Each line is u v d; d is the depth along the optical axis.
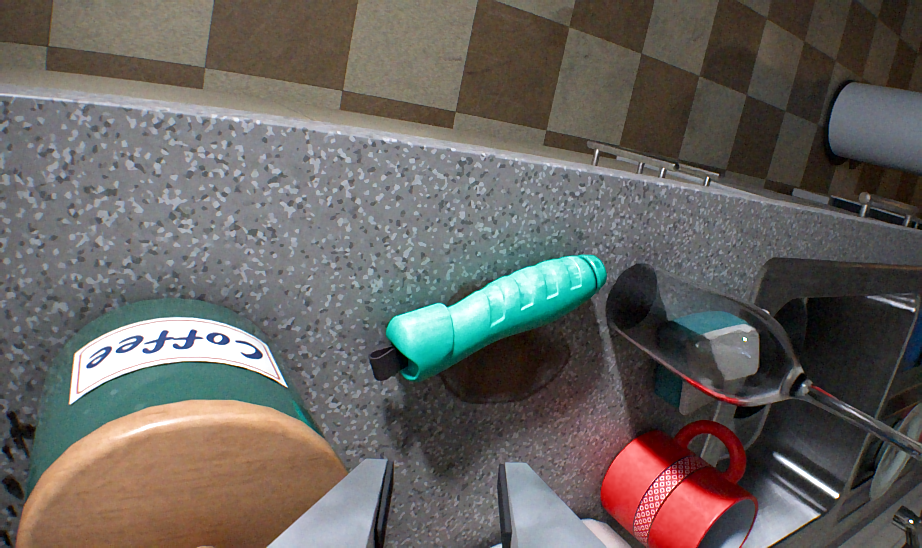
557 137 1.430
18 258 0.177
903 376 0.892
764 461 0.960
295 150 0.230
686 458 0.432
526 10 1.256
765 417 0.986
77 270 0.192
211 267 0.224
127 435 0.137
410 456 0.322
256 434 0.160
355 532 0.140
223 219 0.221
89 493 0.133
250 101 0.755
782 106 1.970
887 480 1.006
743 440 0.972
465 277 0.305
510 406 0.358
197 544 0.158
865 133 2.064
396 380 0.299
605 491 0.443
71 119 0.175
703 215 0.411
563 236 0.337
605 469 0.445
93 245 0.193
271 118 0.234
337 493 0.156
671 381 0.423
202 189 0.212
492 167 0.292
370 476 0.168
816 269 0.543
